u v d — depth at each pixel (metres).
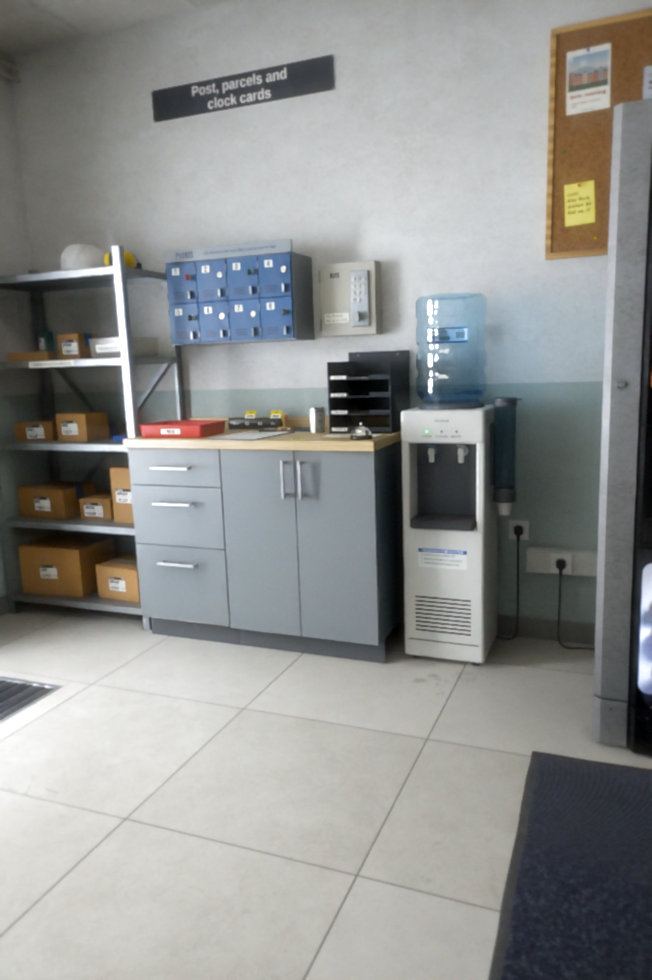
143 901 1.667
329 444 2.736
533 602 3.102
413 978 1.438
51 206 3.662
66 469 3.924
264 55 3.123
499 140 2.835
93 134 3.500
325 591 2.875
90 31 3.360
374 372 3.163
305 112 3.099
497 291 2.935
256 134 3.197
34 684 2.838
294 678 2.802
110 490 3.839
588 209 2.746
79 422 3.449
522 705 2.526
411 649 2.926
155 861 1.799
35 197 3.688
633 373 2.026
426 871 1.729
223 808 2.000
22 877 1.763
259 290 3.085
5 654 3.150
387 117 2.977
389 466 2.876
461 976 1.439
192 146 3.320
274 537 2.918
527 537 3.053
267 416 3.418
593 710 2.252
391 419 2.909
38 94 3.575
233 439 2.888
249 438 2.895
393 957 1.488
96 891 1.705
